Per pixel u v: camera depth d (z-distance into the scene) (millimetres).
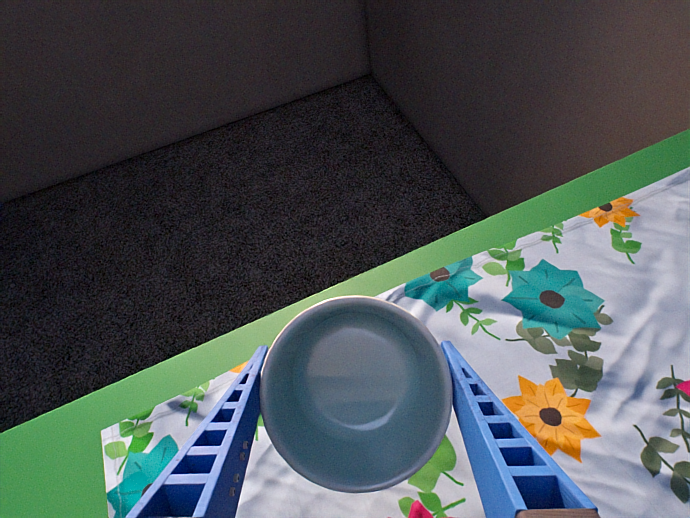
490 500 134
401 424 219
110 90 1658
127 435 315
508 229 376
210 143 1883
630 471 261
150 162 1863
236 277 1454
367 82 1987
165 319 1396
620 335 310
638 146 787
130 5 1479
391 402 227
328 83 1975
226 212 1633
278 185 1679
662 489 254
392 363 229
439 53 1339
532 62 965
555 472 124
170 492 127
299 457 185
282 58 1810
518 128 1105
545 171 1068
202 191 1716
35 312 1481
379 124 1807
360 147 1741
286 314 357
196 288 1450
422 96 1574
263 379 183
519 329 322
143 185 1783
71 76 1574
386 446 207
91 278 1535
